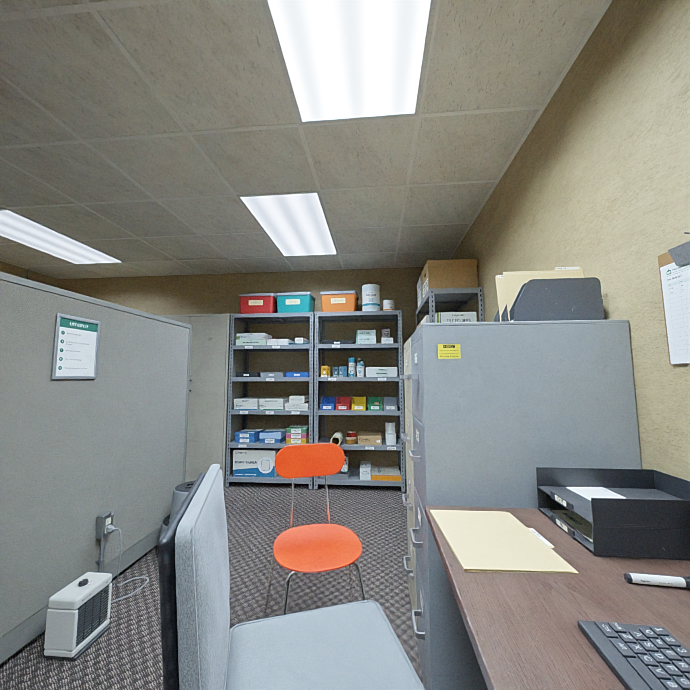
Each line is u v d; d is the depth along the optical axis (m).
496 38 1.283
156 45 1.308
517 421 1.092
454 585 0.629
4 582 1.296
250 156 1.962
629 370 1.075
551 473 0.979
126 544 1.926
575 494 0.908
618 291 1.141
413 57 1.353
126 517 1.928
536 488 1.067
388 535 2.373
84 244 3.230
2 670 1.286
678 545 0.711
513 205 1.993
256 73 1.428
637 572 0.664
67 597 1.359
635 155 1.059
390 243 3.248
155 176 2.154
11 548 1.322
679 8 0.902
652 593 0.600
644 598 0.587
